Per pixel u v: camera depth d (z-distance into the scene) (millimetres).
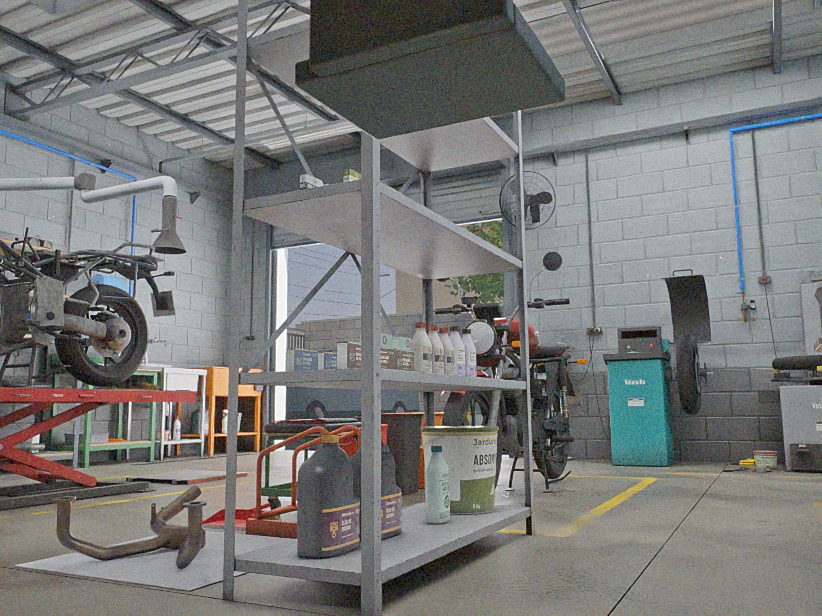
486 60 297
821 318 5696
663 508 3270
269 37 1943
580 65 6092
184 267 7848
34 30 5507
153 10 5020
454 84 319
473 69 305
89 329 4104
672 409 6122
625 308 6409
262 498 3782
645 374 5609
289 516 3138
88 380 4217
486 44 284
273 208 1893
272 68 2095
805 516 2999
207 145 7905
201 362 7974
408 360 2093
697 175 6264
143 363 6710
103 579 2001
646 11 5473
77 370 4150
